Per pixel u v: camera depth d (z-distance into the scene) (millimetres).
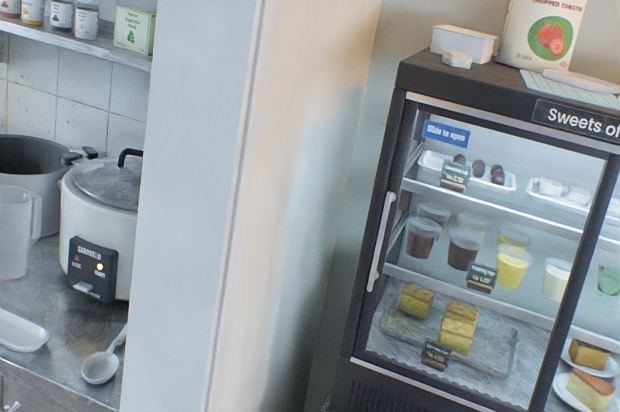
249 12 995
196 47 1038
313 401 2162
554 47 1454
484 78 1256
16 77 2272
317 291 1933
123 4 2066
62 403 1447
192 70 1049
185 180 1100
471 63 1431
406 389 1413
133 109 2141
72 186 1749
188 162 1091
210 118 1058
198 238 1118
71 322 1652
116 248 1678
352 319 1418
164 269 1156
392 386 1422
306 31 1258
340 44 1509
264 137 1182
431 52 1477
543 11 1438
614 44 1627
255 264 1314
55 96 2235
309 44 1295
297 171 1433
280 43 1142
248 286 1306
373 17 1751
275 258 1437
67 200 1721
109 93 2159
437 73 1240
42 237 2024
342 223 1983
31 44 2219
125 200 1687
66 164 1869
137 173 1794
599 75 1654
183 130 1080
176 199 1115
